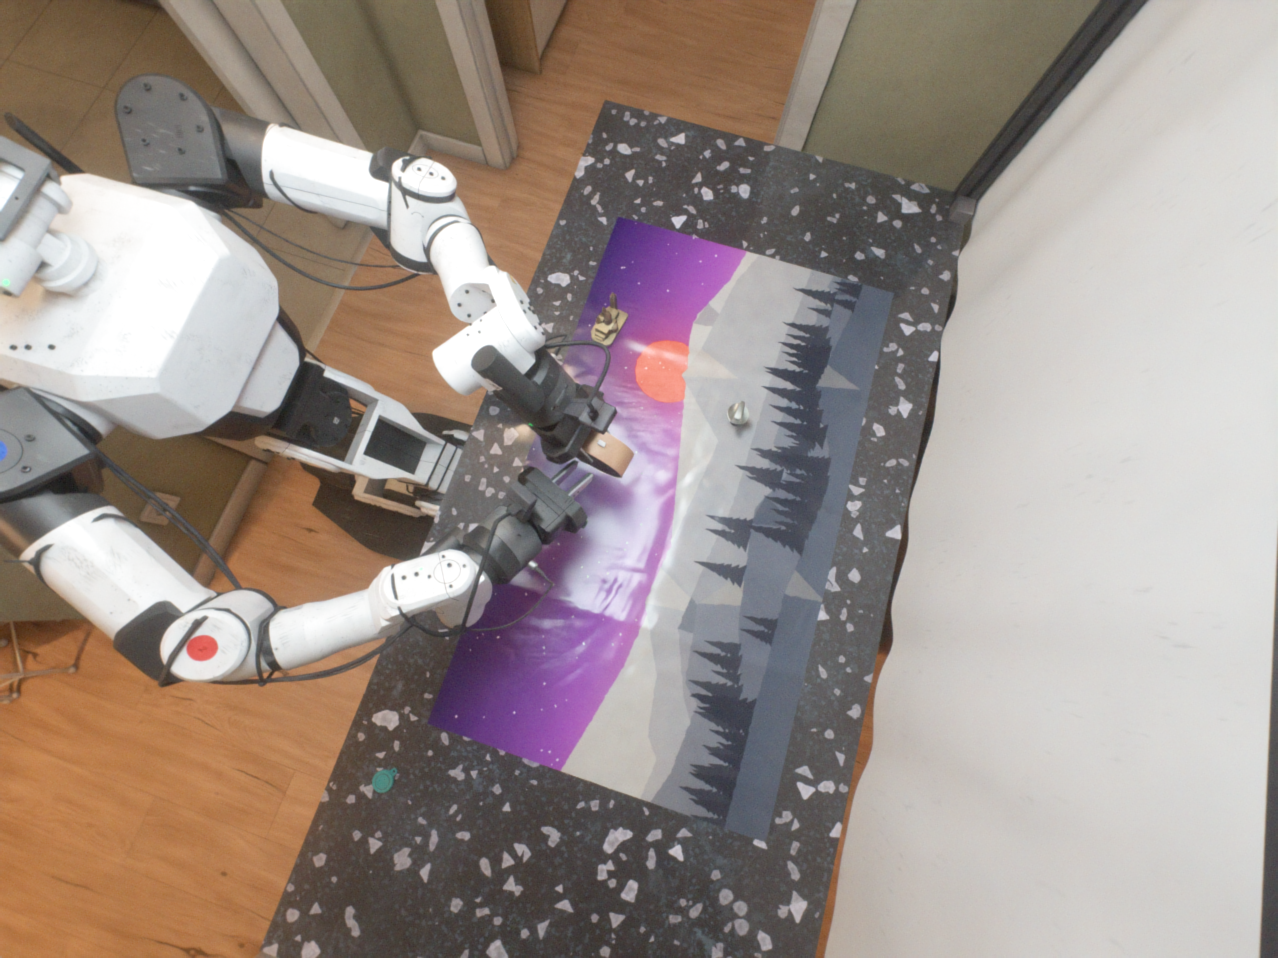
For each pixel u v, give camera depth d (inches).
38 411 22.42
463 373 24.83
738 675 38.46
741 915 35.13
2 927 60.76
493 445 42.27
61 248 21.55
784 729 37.68
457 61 68.13
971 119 55.50
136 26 90.19
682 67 89.05
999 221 40.98
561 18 91.23
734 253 46.26
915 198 47.73
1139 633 20.09
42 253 21.00
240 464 69.05
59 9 90.92
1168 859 16.87
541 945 34.67
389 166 27.74
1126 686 20.26
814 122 61.19
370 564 70.24
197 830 63.10
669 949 34.67
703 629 39.17
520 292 26.17
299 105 64.00
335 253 80.66
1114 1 31.46
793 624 39.30
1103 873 18.94
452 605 27.10
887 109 57.24
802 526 40.93
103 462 24.68
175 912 61.21
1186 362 21.49
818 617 39.46
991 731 25.98
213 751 65.04
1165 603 19.38
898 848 30.24
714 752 37.31
